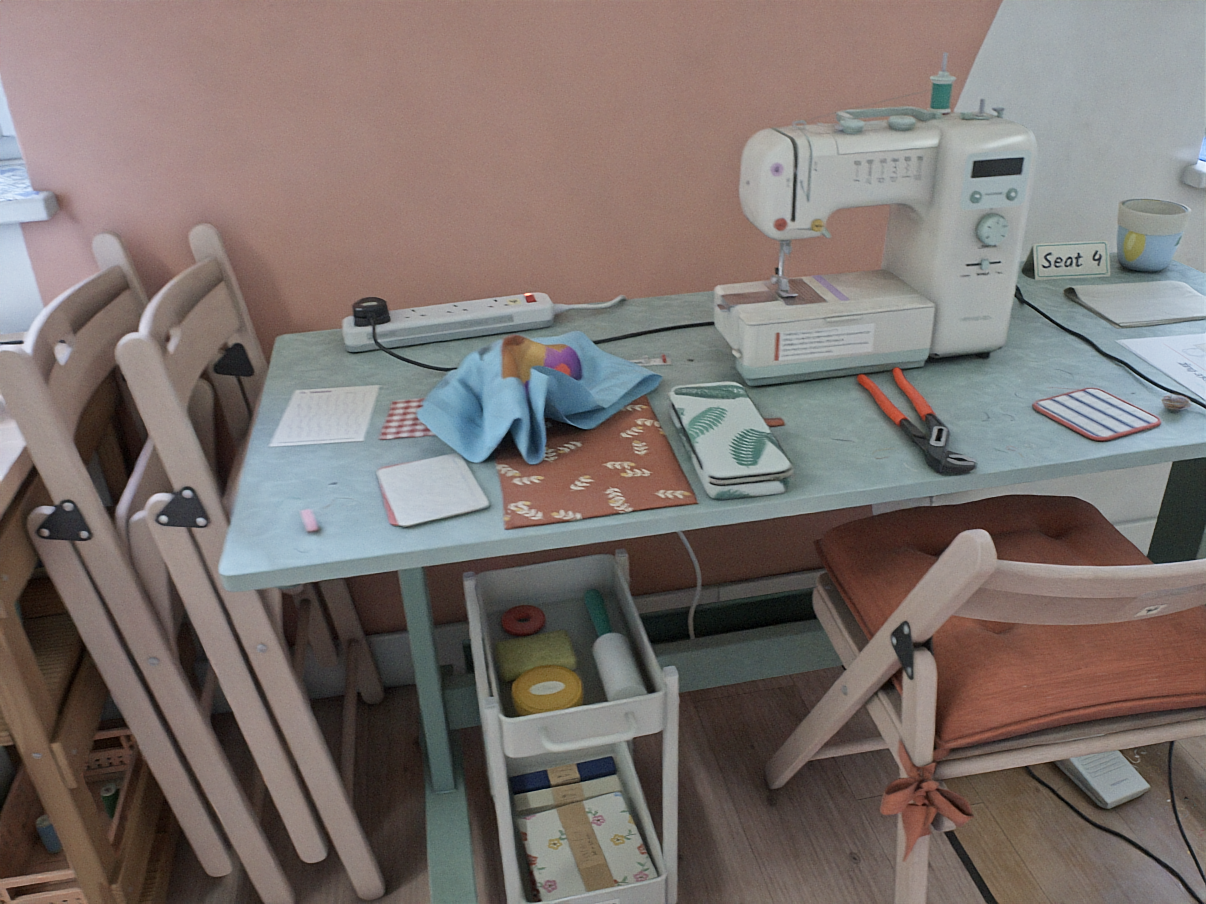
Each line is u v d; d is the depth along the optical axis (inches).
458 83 54.67
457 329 53.64
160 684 47.15
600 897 50.65
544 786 59.25
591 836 54.92
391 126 55.04
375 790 63.99
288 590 64.21
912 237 48.35
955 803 39.11
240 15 51.00
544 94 55.84
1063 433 42.46
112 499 58.60
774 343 46.13
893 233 50.25
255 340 57.14
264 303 58.23
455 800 56.56
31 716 41.95
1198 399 44.88
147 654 46.23
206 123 53.09
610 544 71.05
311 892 57.31
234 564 35.87
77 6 49.33
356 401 47.53
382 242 57.93
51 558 43.02
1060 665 40.86
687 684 60.38
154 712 47.93
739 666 60.53
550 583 54.74
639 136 57.98
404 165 56.15
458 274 59.72
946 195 44.96
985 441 42.07
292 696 48.80
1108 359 49.04
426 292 59.85
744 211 47.52
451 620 71.43
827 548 51.09
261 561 35.98
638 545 71.57
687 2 55.02
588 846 54.33
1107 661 40.95
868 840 59.26
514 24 53.82
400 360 51.81
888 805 38.49
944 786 40.53
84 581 43.84
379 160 55.76
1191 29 61.44
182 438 41.51
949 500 75.29
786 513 38.81
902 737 40.52
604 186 58.96
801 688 71.05
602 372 47.22
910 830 39.79
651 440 42.94
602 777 60.19
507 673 48.95
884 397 44.93
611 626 53.00
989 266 46.63
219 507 43.35
